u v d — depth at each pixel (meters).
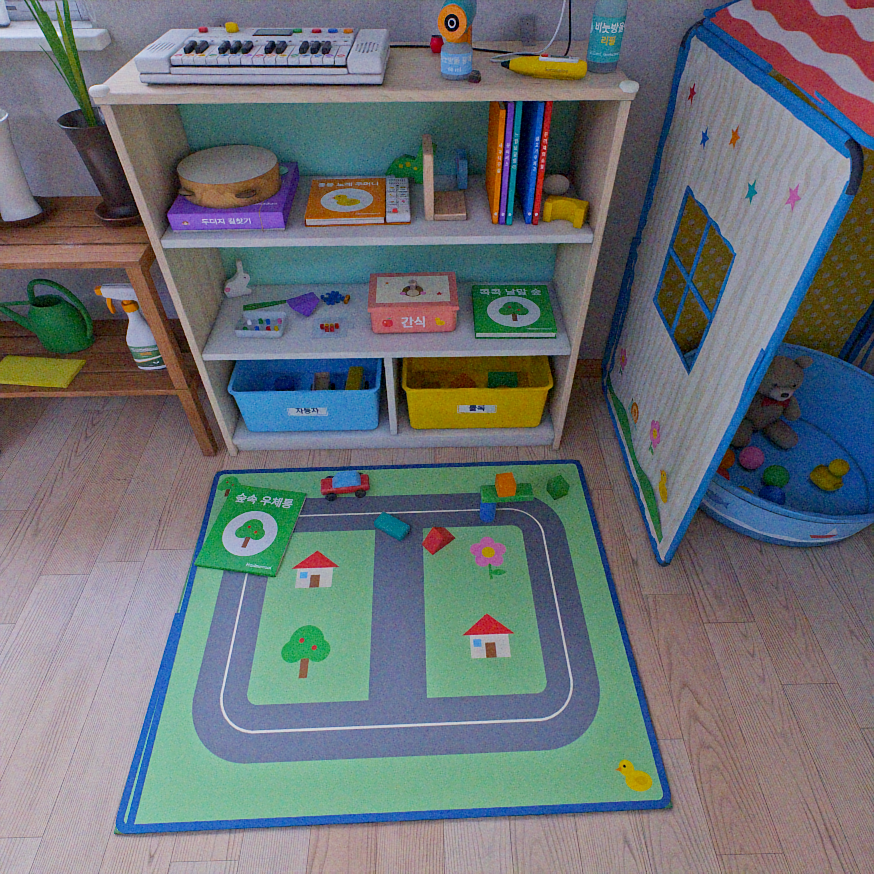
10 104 1.268
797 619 1.280
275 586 1.330
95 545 1.411
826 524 1.285
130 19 1.166
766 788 1.058
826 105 0.779
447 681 1.184
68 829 1.016
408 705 1.152
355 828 1.017
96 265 1.193
